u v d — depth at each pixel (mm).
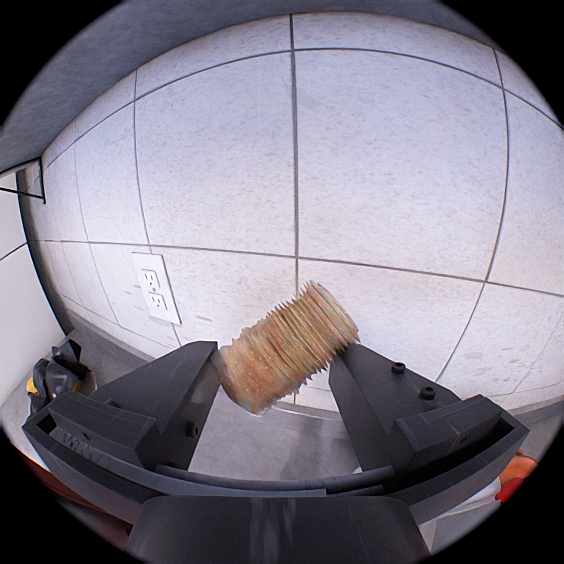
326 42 119
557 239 110
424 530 76
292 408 340
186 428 61
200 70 157
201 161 206
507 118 92
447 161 141
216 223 235
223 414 402
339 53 122
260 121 173
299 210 204
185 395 66
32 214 427
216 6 81
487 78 80
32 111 96
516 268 150
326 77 138
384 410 58
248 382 88
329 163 176
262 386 92
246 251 241
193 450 63
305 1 82
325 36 115
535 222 121
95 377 433
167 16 76
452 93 107
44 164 295
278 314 97
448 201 156
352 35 108
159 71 160
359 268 212
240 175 203
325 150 172
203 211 232
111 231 296
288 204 204
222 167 204
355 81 133
